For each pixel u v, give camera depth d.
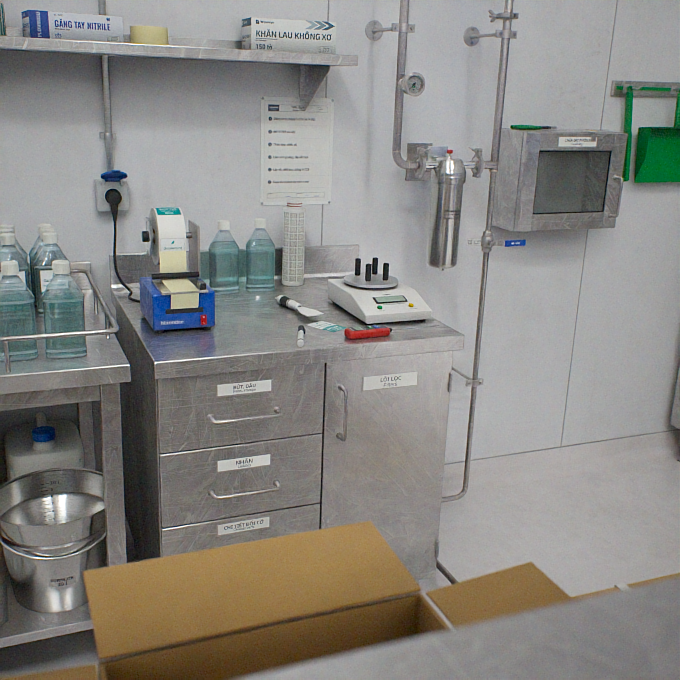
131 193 2.423
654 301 3.291
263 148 2.528
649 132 2.939
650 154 3.026
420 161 2.497
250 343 1.962
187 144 2.443
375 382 2.069
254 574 0.741
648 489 3.226
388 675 0.347
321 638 0.710
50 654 2.196
